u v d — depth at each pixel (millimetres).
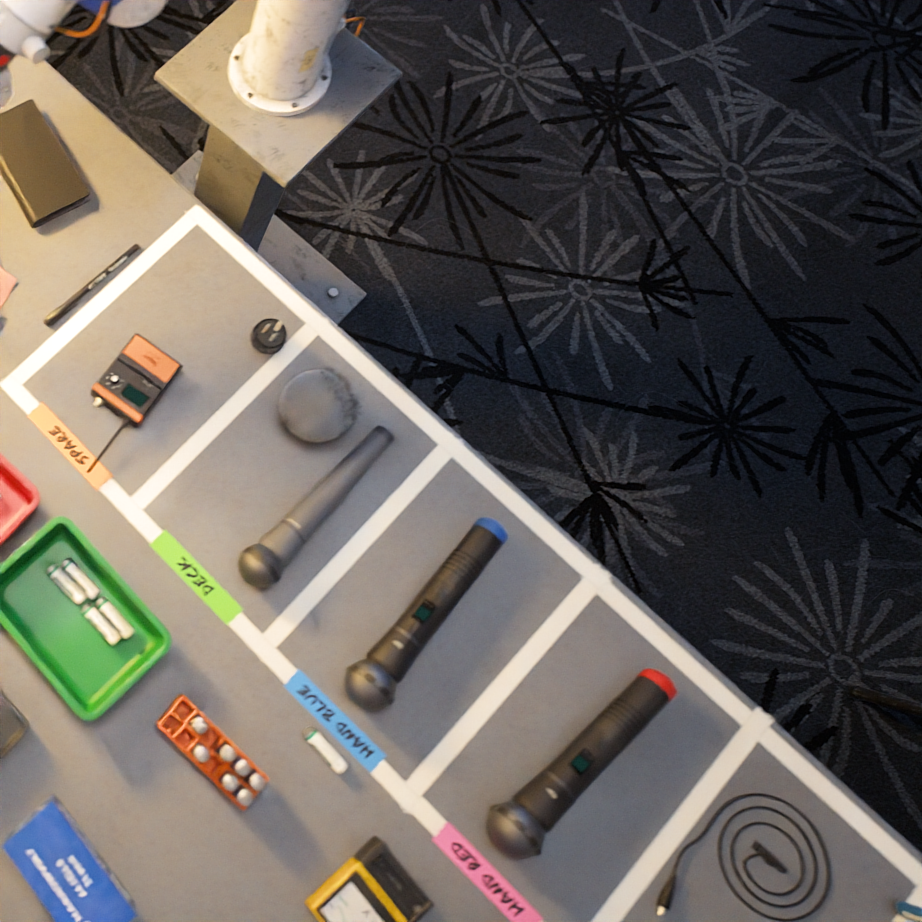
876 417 1789
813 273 1880
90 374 1077
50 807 889
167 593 1001
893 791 1593
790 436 1781
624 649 974
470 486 1029
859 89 2005
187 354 1082
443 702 962
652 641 976
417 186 1956
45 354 1085
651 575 1709
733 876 909
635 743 947
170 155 1991
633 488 1757
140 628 988
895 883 904
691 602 1693
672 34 2056
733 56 2036
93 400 1067
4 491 1035
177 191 1145
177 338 1088
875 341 1834
